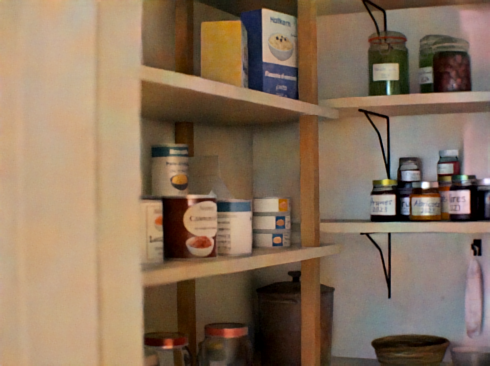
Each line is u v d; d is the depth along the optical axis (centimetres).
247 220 172.4
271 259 176.3
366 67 238.3
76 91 74.2
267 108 182.9
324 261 242.9
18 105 68.4
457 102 200.0
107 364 79.9
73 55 73.9
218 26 177.1
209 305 227.8
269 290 221.8
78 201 74.3
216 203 161.5
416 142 231.9
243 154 246.9
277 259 178.9
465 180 202.2
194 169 204.3
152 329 184.2
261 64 190.6
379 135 227.3
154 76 138.7
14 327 66.9
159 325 205.9
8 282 66.5
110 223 81.1
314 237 197.0
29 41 69.0
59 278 71.9
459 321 225.9
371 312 236.7
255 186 252.4
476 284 217.4
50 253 71.0
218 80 176.8
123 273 82.8
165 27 210.6
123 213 83.1
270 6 230.9
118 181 82.4
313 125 197.6
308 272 197.4
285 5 229.8
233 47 176.7
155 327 204.3
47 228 70.7
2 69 66.4
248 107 180.5
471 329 217.6
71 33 73.6
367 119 238.0
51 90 71.4
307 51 198.2
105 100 80.7
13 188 67.4
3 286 66.0
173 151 175.3
